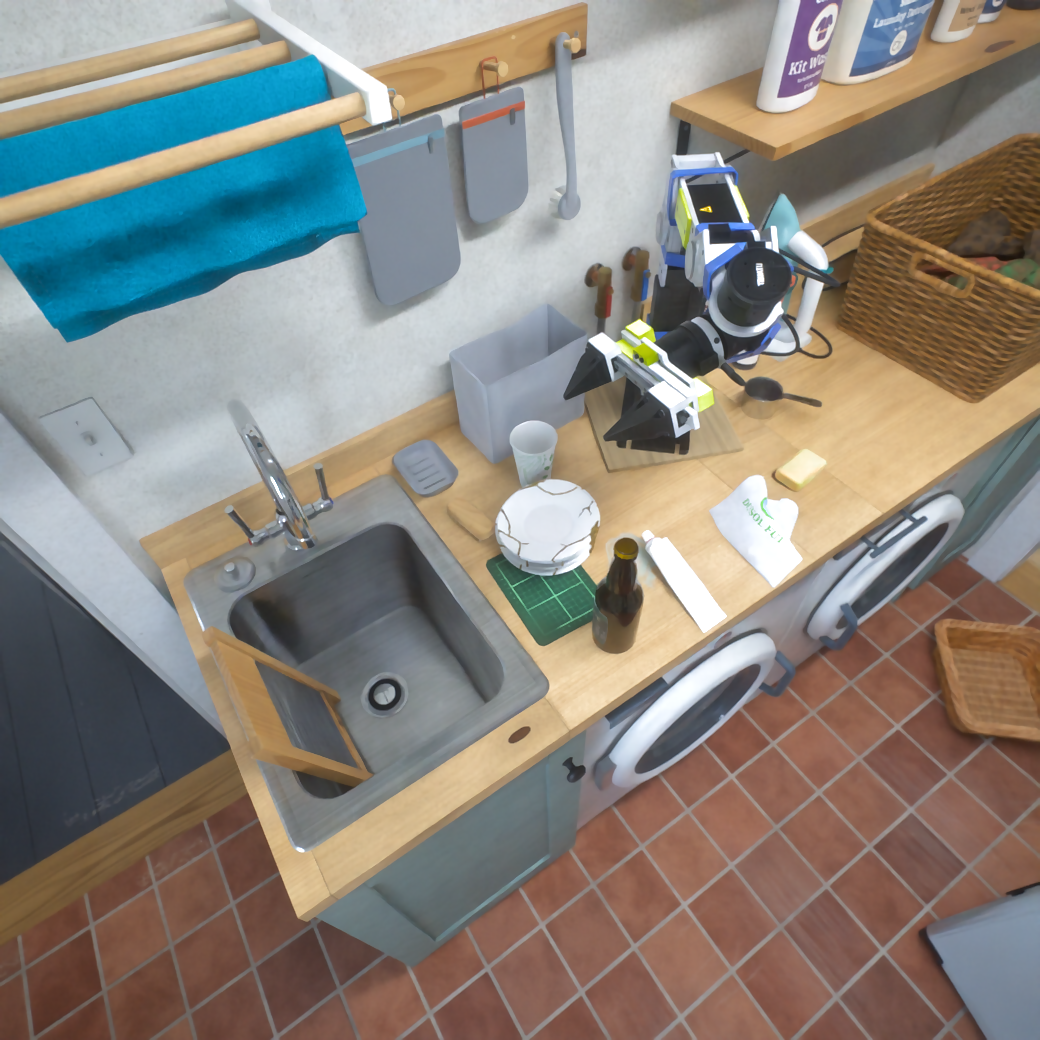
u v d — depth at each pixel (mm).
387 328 1089
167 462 1023
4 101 581
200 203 554
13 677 2059
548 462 1122
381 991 1506
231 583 1090
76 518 978
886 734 1787
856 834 1643
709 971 1491
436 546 1118
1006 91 1482
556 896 1599
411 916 1178
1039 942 1148
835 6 964
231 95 522
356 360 1096
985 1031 1357
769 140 998
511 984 1498
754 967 1491
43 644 2125
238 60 582
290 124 494
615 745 1345
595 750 1244
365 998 1500
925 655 1915
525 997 1482
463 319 1166
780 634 1488
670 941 1529
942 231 1419
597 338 788
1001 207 1460
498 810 1043
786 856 1621
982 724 1685
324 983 1522
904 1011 1431
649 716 1227
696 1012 1448
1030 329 1103
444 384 1241
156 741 1902
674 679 1264
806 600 1412
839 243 1599
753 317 652
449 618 1166
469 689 1227
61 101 539
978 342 1173
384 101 513
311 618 1216
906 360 1309
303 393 1080
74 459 933
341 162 590
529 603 1040
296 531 849
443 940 1443
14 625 2176
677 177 867
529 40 897
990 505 1765
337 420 1155
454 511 1122
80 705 1986
